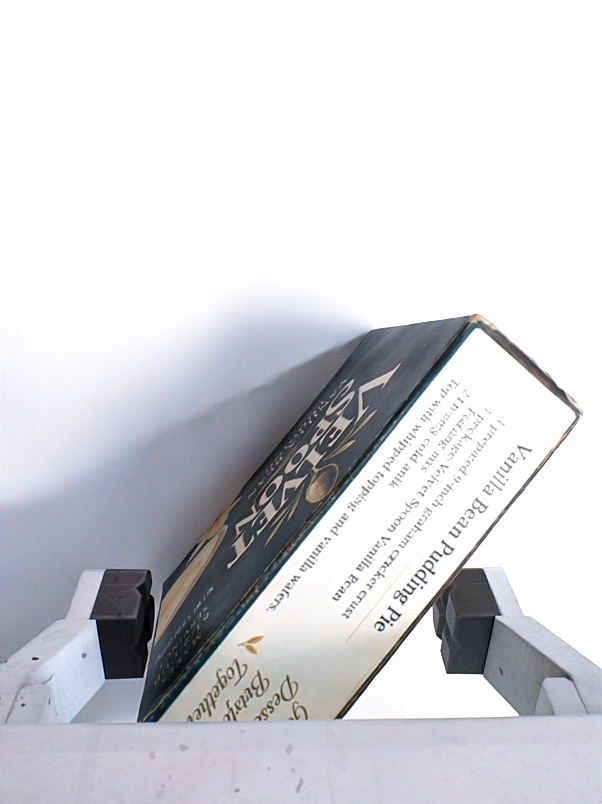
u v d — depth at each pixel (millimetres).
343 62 224
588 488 242
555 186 235
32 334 215
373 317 229
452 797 99
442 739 108
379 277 229
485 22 230
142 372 220
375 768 103
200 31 218
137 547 222
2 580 217
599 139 237
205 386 223
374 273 229
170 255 220
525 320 236
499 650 145
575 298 238
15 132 212
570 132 235
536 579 240
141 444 221
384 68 226
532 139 234
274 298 225
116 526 221
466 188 231
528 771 103
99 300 217
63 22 213
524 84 233
